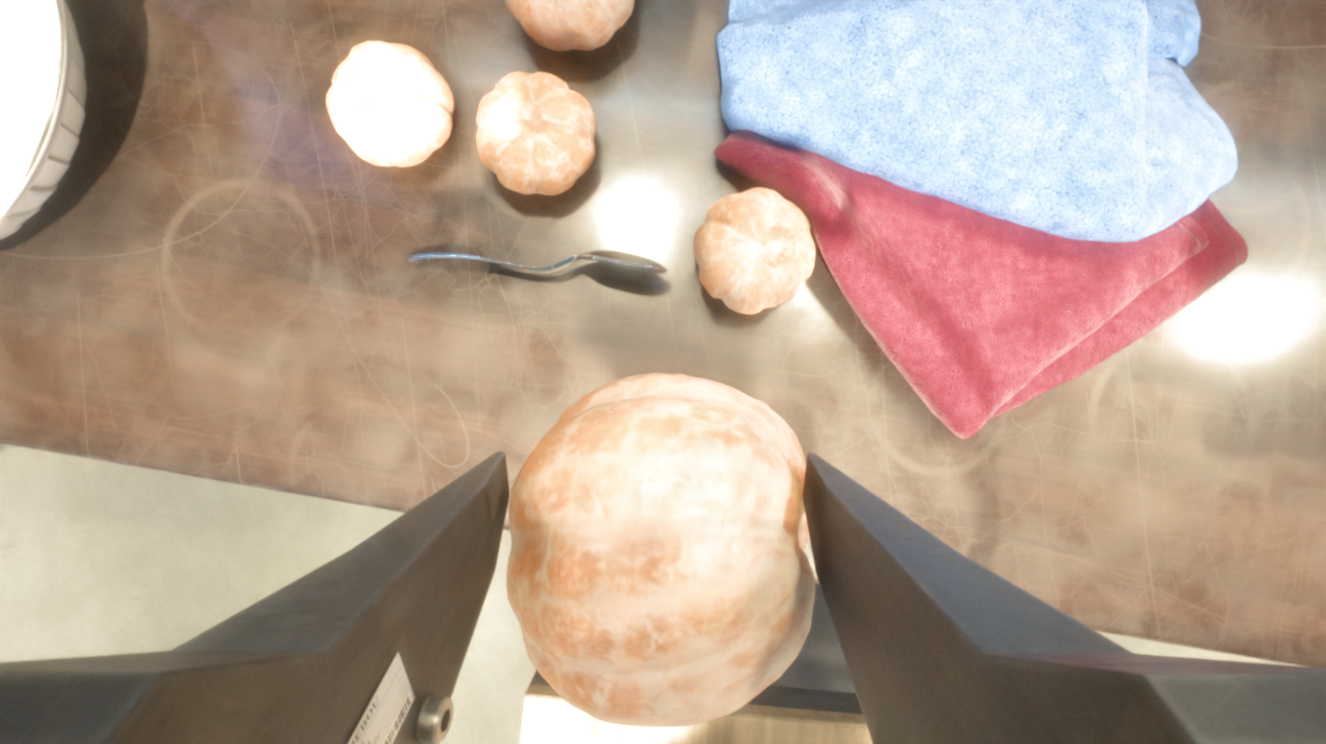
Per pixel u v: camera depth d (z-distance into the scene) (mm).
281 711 63
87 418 343
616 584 100
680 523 102
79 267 347
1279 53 345
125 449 342
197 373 344
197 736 53
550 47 328
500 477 120
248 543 1355
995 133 290
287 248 346
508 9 351
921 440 338
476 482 110
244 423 342
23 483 1367
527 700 394
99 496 1364
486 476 112
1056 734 59
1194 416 337
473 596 107
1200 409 337
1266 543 333
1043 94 289
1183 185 308
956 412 310
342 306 345
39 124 341
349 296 345
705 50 349
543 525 109
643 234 344
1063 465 336
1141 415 337
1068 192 290
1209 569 333
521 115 309
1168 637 332
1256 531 334
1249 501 334
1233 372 337
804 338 341
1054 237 323
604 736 393
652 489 103
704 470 105
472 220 346
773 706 406
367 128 310
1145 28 290
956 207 325
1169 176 307
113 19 353
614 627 100
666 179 346
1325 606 331
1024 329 315
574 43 323
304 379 343
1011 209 300
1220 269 326
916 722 84
